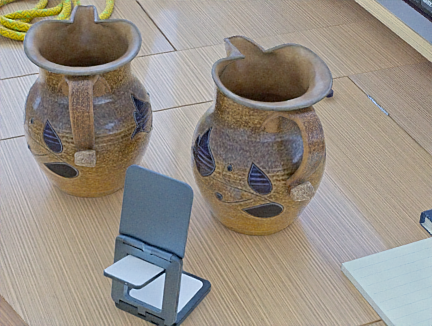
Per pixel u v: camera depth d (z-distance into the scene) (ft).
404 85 3.930
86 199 3.198
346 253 3.000
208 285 2.817
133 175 2.576
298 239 3.052
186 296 2.774
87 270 2.893
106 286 2.835
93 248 2.982
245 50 2.989
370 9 4.135
